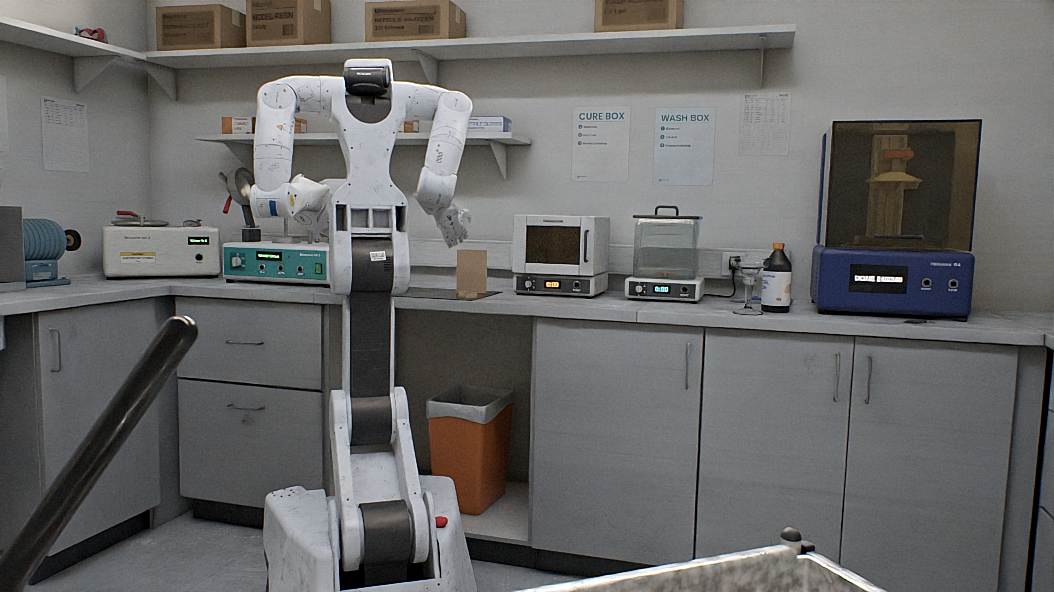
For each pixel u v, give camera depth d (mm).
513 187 3091
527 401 3126
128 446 2714
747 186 2848
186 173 3502
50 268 2721
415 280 3245
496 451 2883
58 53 3053
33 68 2960
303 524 2026
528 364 3110
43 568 2491
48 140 3037
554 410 2503
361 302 2099
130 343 2699
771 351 2301
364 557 1875
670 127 2901
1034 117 2578
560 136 3020
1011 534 2190
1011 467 2174
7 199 2886
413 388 3259
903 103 2681
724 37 2620
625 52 2895
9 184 2890
